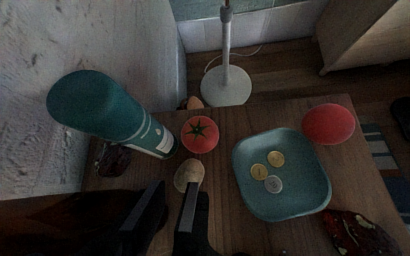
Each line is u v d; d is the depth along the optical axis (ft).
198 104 2.688
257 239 0.761
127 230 0.223
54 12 0.936
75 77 0.417
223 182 0.840
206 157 0.883
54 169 0.830
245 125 0.917
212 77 4.038
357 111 3.625
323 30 3.680
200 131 0.781
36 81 0.799
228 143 0.895
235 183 0.834
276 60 4.145
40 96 0.809
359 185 0.795
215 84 3.952
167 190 0.851
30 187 0.746
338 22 3.286
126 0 1.666
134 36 1.736
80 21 1.082
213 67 4.240
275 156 0.831
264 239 0.759
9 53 0.734
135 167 0.898
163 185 0.332
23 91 0.756
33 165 0.757
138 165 0.900
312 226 0.761
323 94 3.792
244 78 3.973
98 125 0.404
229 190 0.827
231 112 0.946
